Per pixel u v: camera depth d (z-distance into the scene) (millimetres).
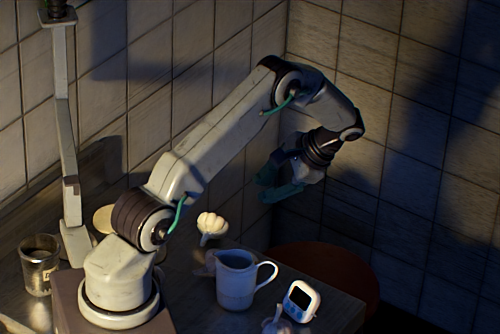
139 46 2586
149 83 2671
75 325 1976
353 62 3001
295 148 2203
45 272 2314
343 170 3192
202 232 2450
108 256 1938
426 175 3032
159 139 2791
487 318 3131
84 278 2023
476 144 2893
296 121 3209
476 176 2939
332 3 2951
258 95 1953
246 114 1951
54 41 2224
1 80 2275
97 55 2481
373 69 2974
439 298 3201
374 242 3247
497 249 3005
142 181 2803
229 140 1955
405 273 3233
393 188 3118
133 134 2699
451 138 2930
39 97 2385
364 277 2913
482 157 2900
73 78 2448
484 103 2822
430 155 2995
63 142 2193
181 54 2727
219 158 1961
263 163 3247
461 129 2899
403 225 3157
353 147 3134
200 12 2722
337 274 2921
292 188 2272
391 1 2843
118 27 2500
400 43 2887
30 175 2460
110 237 1956
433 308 3231
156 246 1939
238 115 1944
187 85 2797
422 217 3105
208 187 3059
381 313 3347
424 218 3103
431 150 2985
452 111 2890
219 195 3121
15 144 2383
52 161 2501
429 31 2819
